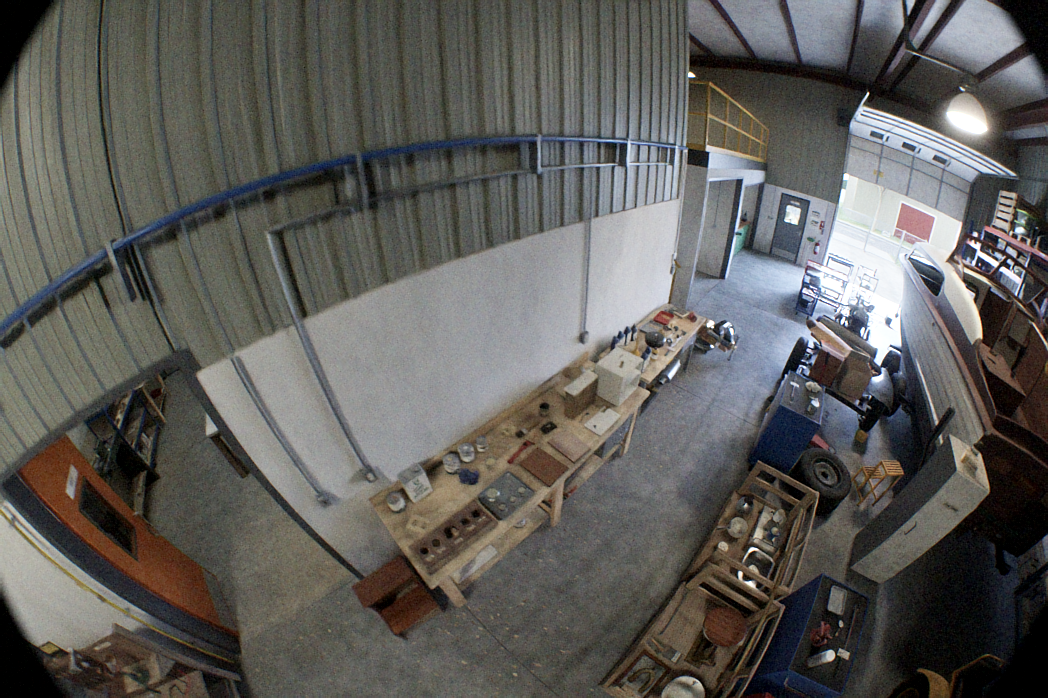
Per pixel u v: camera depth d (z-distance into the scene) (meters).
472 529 1.878
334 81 1.020
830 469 2.527
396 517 1.990
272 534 2.482
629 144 2.614
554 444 2.505
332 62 0.968
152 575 1.022
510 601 2.204
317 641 1.717
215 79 0.667
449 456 2.302
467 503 2.106
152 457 2.810
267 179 0.953
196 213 0.847
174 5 0.355
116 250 0.579
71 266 0.459
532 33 1.535
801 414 2.388
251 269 1.109
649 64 2.396
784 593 1.426
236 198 0.955
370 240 1.480
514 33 1.447
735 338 5.196
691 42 6.677
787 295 6.656
